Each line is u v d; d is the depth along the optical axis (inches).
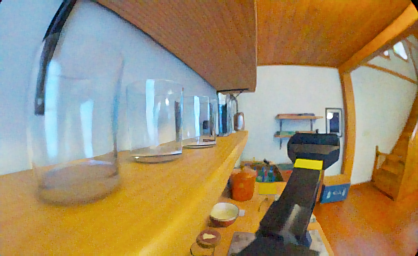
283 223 3.68
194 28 10.05
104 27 5.96
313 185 4.75
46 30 2.22
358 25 20.60
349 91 59.99
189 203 2.59
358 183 60.59
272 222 4.01
